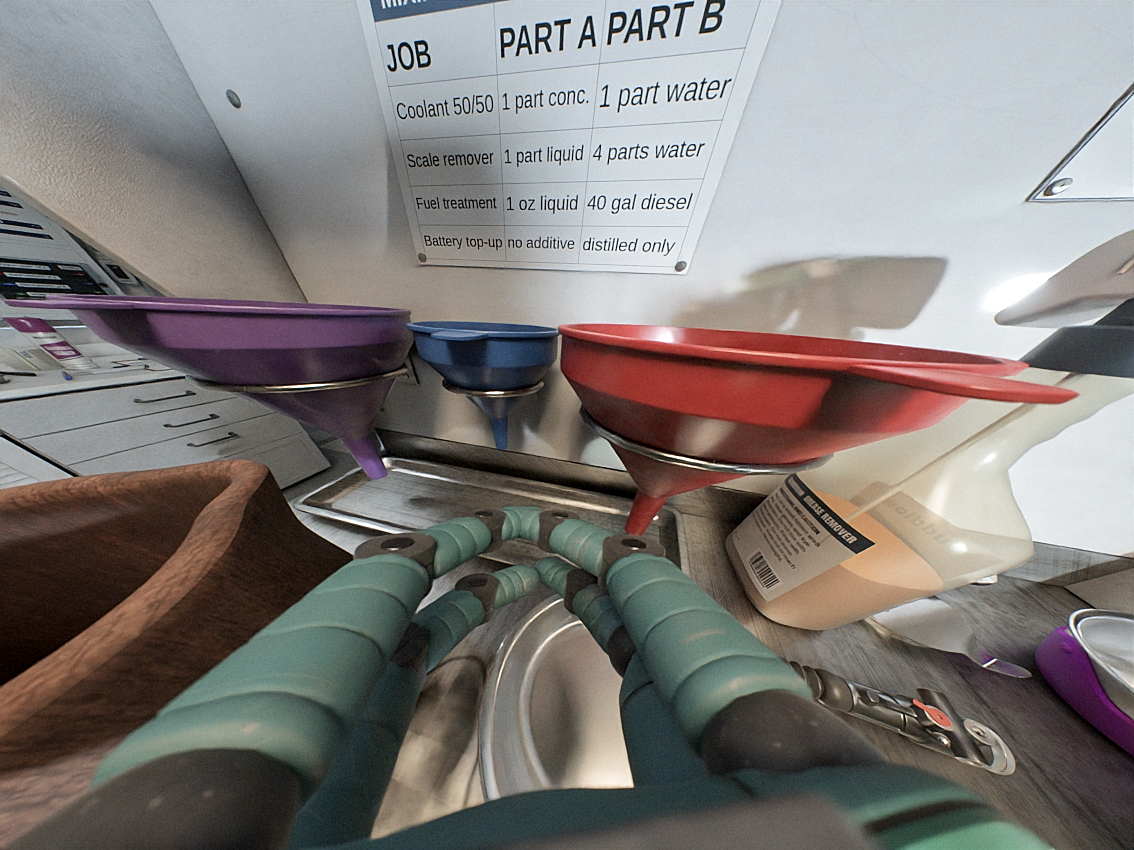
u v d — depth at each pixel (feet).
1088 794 0.434
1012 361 0.232
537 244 0.561
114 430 2.970
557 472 1.028
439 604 0.289
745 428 0.239
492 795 0.321
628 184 0.470
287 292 0.755
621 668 0.248
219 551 0.206
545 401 0.828
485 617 0.320
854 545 0.466
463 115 0.465
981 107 0.347
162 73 0.501
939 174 0.388
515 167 0.492
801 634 0.634
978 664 0.596
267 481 0.288
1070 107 0.333
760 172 0.428
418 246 0.622
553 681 0.513
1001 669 0.546
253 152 0.586
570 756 0.428
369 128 0.512
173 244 0.563
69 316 3.185
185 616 0.178
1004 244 0.414
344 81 0.478
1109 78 0.316
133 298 0.505
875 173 0.401
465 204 0.547
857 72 0.353
